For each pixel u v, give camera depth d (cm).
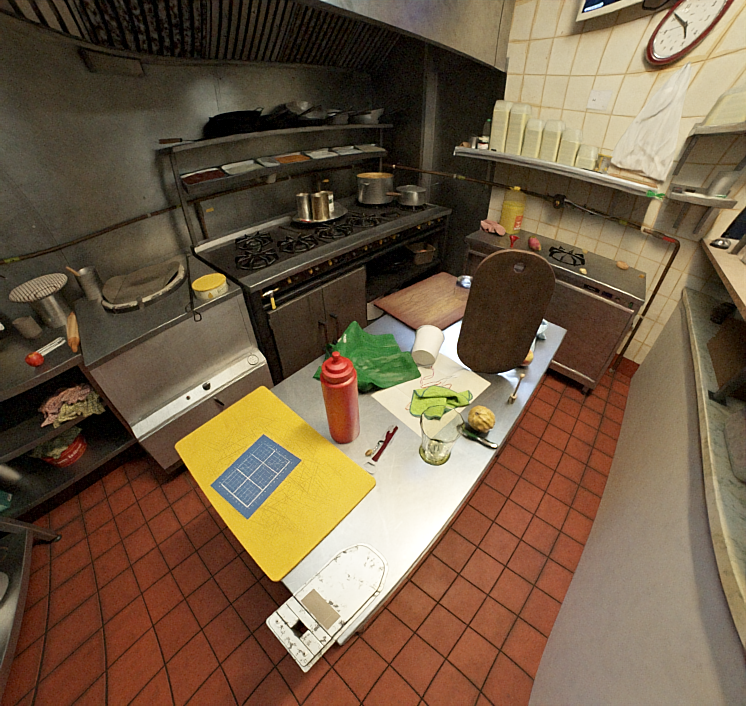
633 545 84.4
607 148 154.4
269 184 210.4
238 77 154.6
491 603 109.2
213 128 161.2
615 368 219.3
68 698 85.4
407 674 90.3
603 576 90.1
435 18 109.7
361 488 64.5
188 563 119.6
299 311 166.7
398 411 82.6
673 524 71.4
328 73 195.7
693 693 48.6
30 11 91.7
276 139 196.3
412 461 70.9
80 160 118.8
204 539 129.7
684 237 147.4
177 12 107.3
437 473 68.3
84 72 108.0
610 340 168.8
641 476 109.0
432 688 86.7
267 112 180.8
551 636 95.1
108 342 108.4
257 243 182.5
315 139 219.1
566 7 132.7
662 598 61.2
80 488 141.7
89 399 120.4
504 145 184.3
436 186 254.9
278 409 81.5
